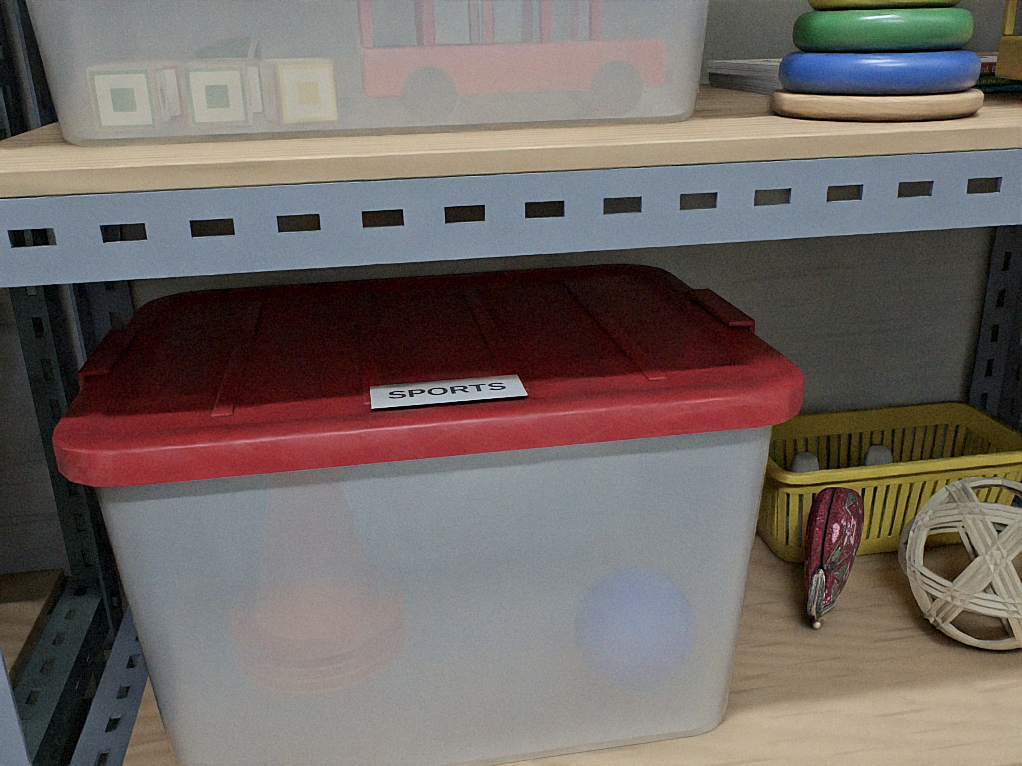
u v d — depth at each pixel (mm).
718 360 612
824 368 986
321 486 708
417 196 435
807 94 527
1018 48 585
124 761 658
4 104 720
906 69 490
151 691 727
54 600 872
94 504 863
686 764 643
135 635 815
